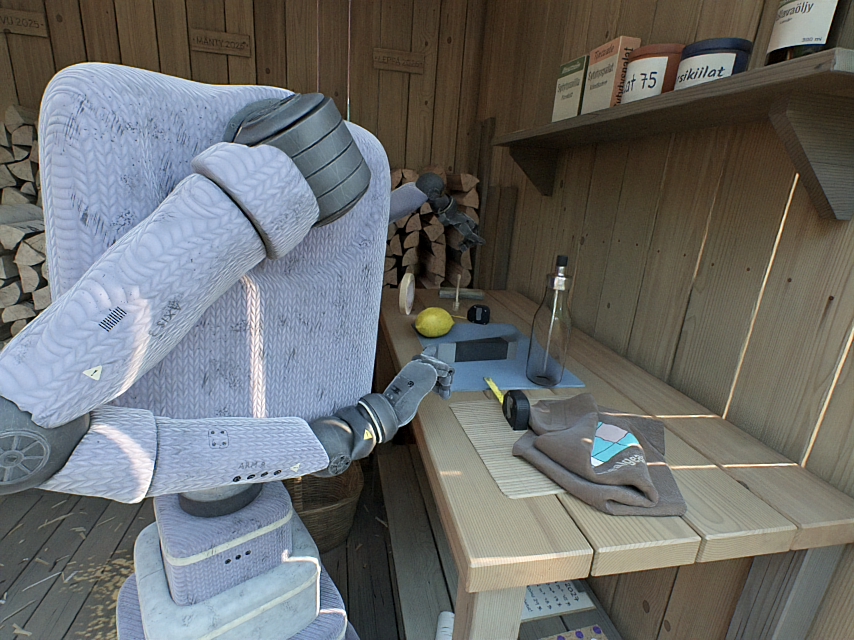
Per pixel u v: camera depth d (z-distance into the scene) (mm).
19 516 1513
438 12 1928
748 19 713
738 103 583
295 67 1886
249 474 428
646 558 470
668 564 480
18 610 1194
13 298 1375
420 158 2101
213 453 399
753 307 703
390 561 1433
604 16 1096
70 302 308
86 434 330
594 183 1135
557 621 1035
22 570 1318
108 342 312
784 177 655
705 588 791
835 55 423
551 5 1366
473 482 543
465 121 2089
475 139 2012
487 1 1943
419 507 1372
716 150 772
